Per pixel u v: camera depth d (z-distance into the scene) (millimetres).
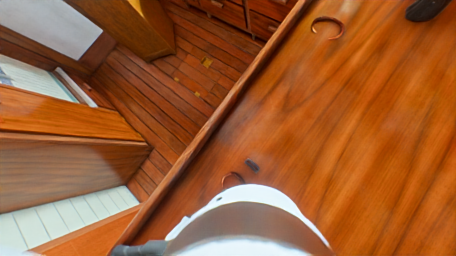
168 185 260
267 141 270
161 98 1395
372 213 219
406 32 268
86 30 1412
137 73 1520
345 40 286
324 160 246
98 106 1231
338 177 237
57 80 1245
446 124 226
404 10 278
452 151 218
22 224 692
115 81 1553
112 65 1614
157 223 273
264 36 1152
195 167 284
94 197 1010
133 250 79
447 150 219
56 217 791
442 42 254
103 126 998
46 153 680
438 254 196
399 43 266
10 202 676
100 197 1037
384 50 268
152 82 1458
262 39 1310
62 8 1230
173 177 260
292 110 275
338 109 260
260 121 281
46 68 1338
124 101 1469
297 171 250
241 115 291
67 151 746
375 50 271
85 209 912
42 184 740
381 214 216
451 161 215
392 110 244
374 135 241
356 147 242
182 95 1360
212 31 1464
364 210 221
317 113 265
